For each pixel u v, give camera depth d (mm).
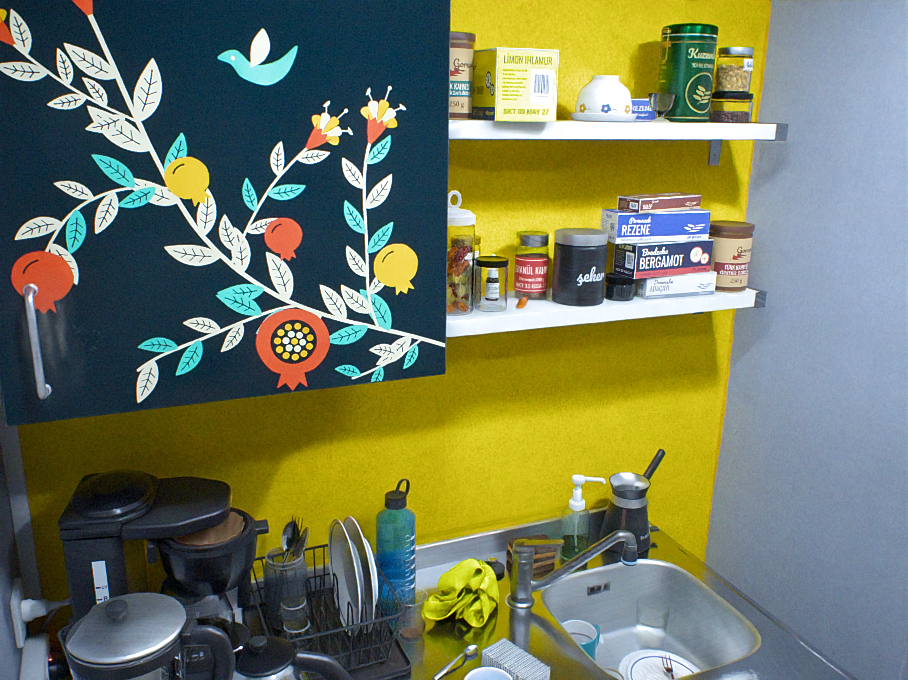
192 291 1064
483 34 1510
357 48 1065
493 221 1622
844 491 1685
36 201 964
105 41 948
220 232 1058
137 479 1289
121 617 959
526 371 1750
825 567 1751
